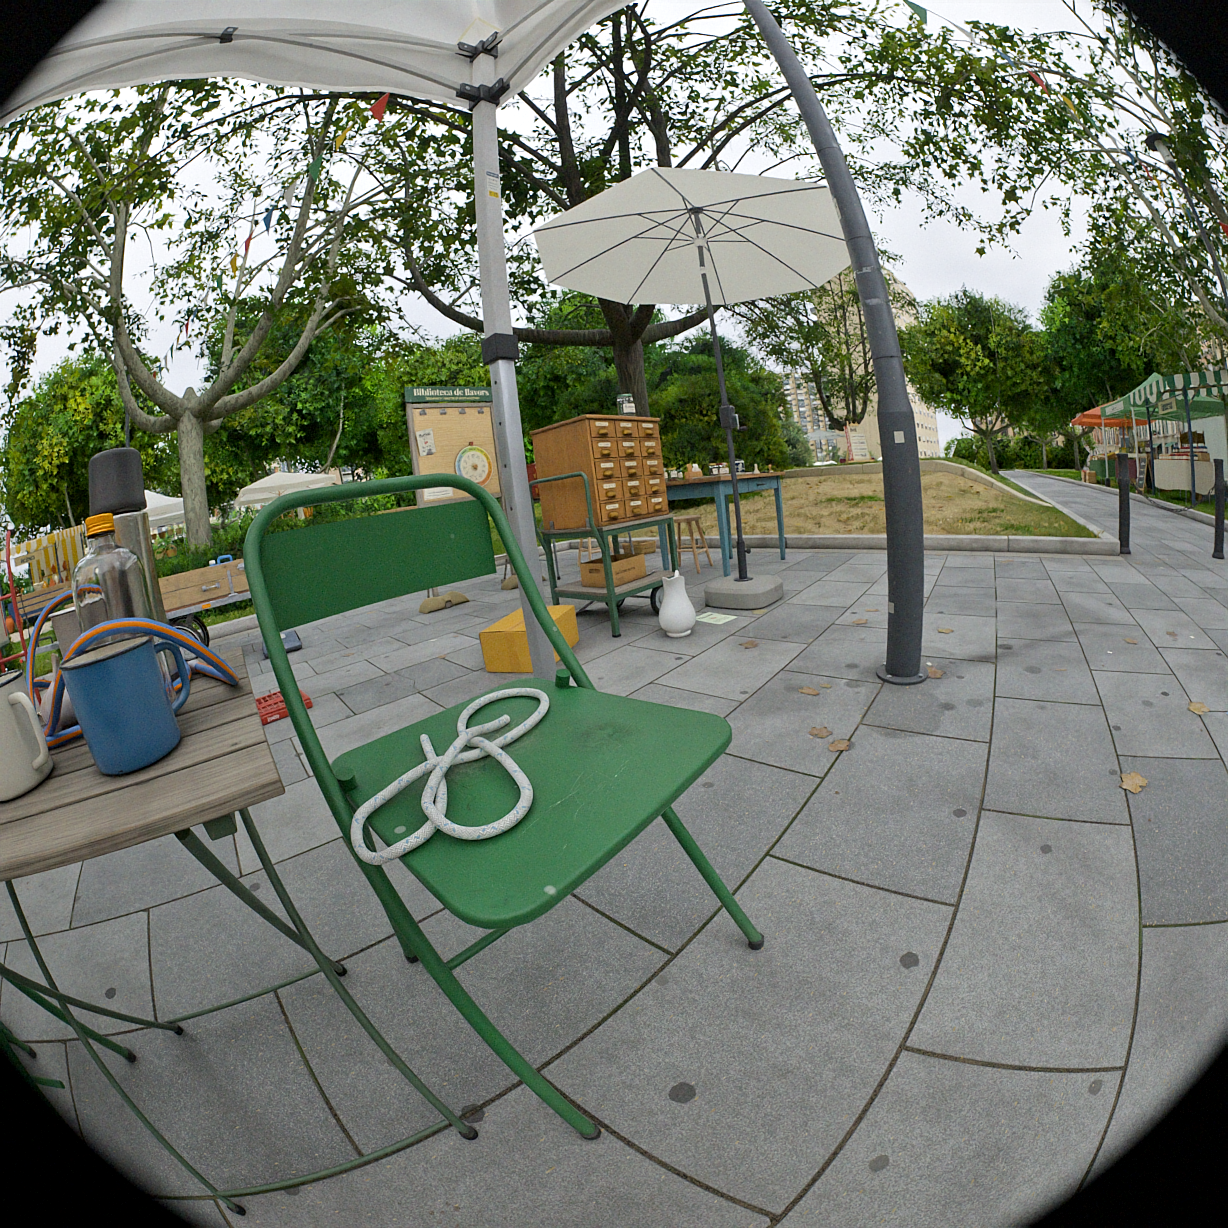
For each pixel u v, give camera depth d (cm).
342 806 40.7
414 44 60.2
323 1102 28.2
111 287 272.0
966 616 188.6
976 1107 17.7
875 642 181.9
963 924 50.0
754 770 112.6
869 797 91.4
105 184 160.6
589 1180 22.6
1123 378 1262.6
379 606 415.7
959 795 81.8
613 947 64.8
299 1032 40.1
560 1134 30.1
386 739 55.6
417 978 57.2
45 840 9.6
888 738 112.6
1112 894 36.7
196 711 30.0
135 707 19.8
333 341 1642.5
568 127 392.8
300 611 52.0
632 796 40.5
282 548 49.9
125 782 17.7
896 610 140.9
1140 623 124.3
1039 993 29.5
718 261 282.9
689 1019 48.4
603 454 230.8
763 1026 44.6
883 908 60.4
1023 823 65.3
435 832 36.9
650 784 42.0
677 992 53.9
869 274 119.2
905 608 138.2
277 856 85.6
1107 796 58.5
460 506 70.4
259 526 46.7
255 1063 30.4
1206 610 104.8
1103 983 22.8
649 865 84.8
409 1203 14.8
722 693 161.0
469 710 60.7
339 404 1756.2
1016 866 56.1
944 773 91.1
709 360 995.0
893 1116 22.9
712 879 62.2
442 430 377.9
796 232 222.6
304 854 87.9
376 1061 38.7
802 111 108.8
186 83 149.8
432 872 31.6
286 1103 25.3
